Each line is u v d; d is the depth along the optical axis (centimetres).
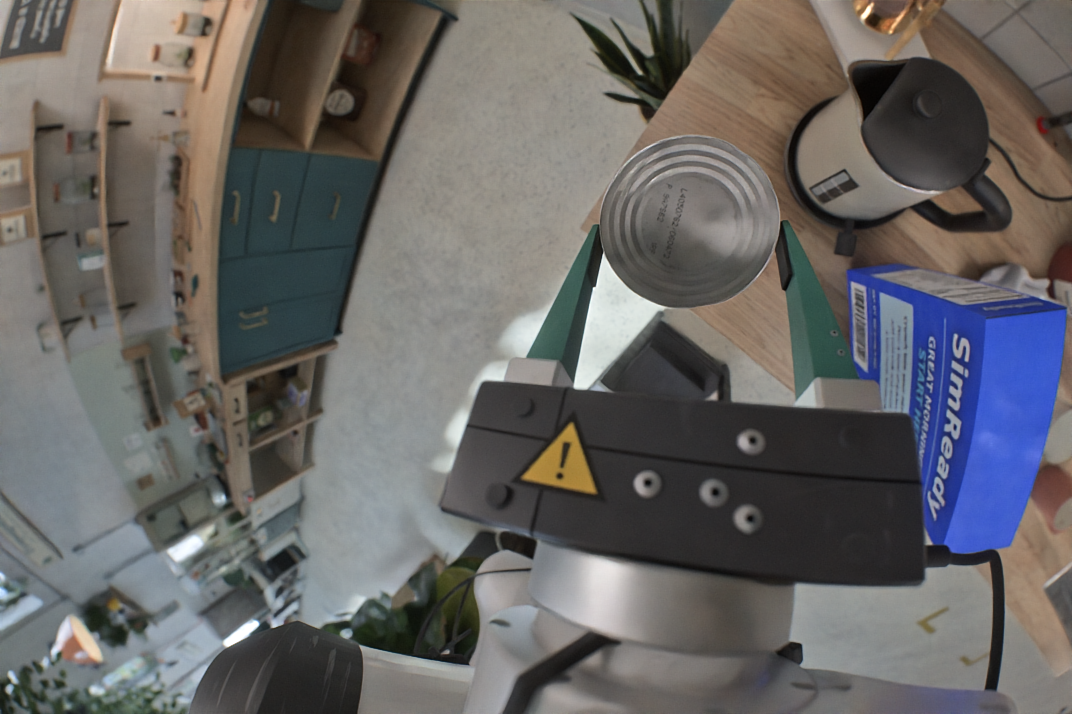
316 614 661.1
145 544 235.2
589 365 166.1
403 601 241.0
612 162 134.1
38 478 112.9
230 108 92.2
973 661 110.8
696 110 44.0
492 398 10.2
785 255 12.8
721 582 6.0
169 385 192.7
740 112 41.8
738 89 40.9
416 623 119.0
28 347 91.4
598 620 6.2
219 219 116.8
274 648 9.4
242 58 83.1
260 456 325.5
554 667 5.4
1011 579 37.1
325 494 352.0
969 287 21.6
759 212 13.4
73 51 50.3
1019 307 14.9
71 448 135.4
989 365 15.9
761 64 38.5
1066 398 29.2
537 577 8.0
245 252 138.5
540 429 9.2
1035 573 34.1
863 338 39.0
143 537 229.5
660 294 15.5
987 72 24.5
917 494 5.8
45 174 68.9
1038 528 33.7
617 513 7.6
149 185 118.5
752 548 6.5
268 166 121.4
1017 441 15.6
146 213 125.0
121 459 177.9
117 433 167.3
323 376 272.9
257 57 120.9
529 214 155.7
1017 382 15.0
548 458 8.7
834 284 43.4
